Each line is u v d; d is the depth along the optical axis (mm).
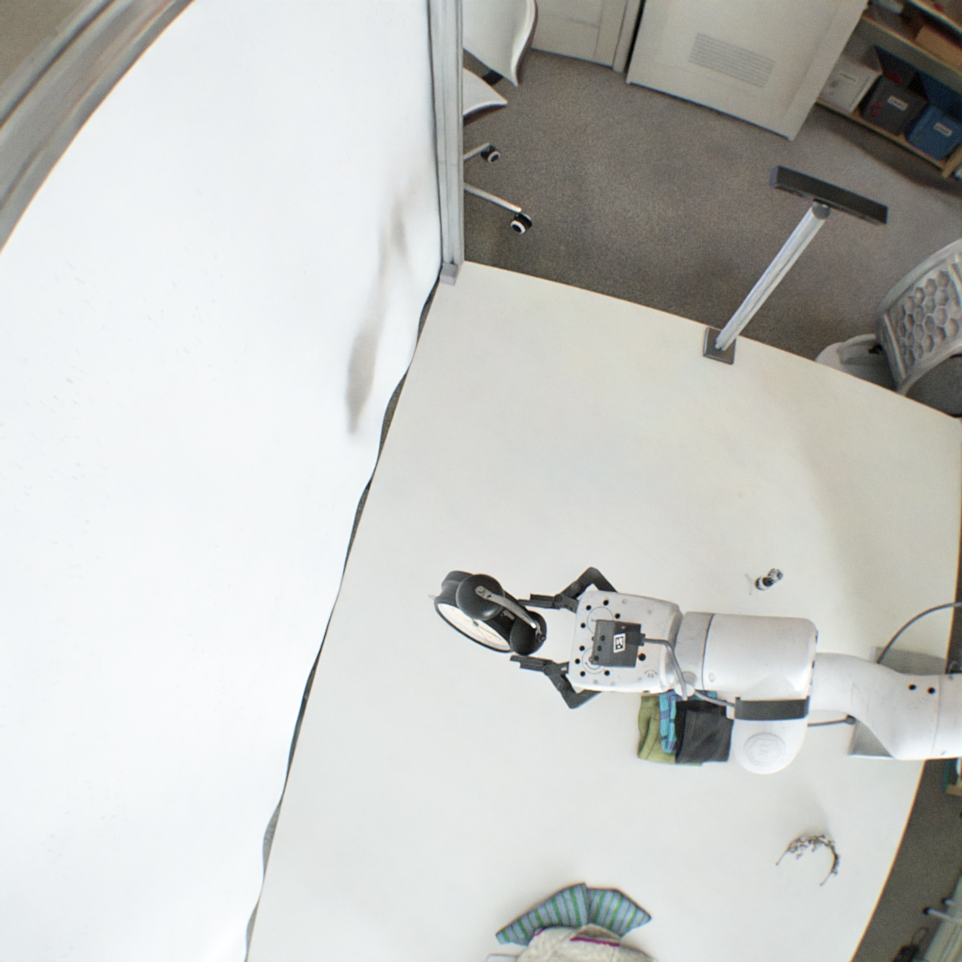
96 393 297
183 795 510
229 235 380
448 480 1023
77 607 306
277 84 374
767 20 1709
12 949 208
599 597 615
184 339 375
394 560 986
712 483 1028
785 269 816
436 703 925
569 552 994
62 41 156
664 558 993
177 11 192
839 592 977
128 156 251
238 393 480
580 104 2260
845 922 788
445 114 753
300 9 347
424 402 1059
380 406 1010
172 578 426
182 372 385
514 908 826
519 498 1017
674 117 2261
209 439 452
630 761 901
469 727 915
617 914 816
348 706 920
